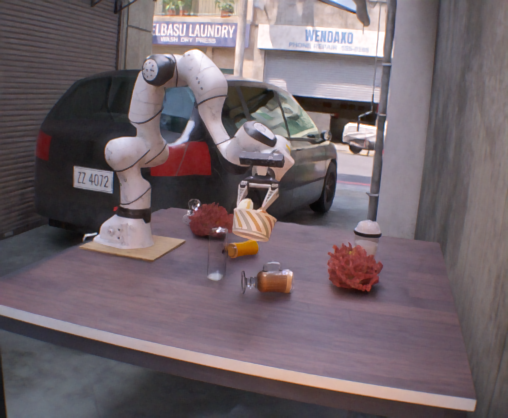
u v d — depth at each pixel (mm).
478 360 1653
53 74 5011
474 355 1727
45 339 1346
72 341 1323
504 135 1688
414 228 5331
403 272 1933
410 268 1988
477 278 1879
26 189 4823
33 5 4521
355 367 1196
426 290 1751
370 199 5542
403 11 5013
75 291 1512
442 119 3774
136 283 1625
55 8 4848
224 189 3931
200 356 1218
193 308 1473
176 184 3692
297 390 1179
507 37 1733
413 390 1101
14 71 4431
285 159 1558
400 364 1219
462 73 2871
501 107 1770
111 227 1967
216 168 3819
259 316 1454
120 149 1844
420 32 5008
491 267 1672
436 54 4772
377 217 5406
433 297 1687
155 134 1911
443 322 1484
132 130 3783
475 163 2210
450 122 3264
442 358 1257
